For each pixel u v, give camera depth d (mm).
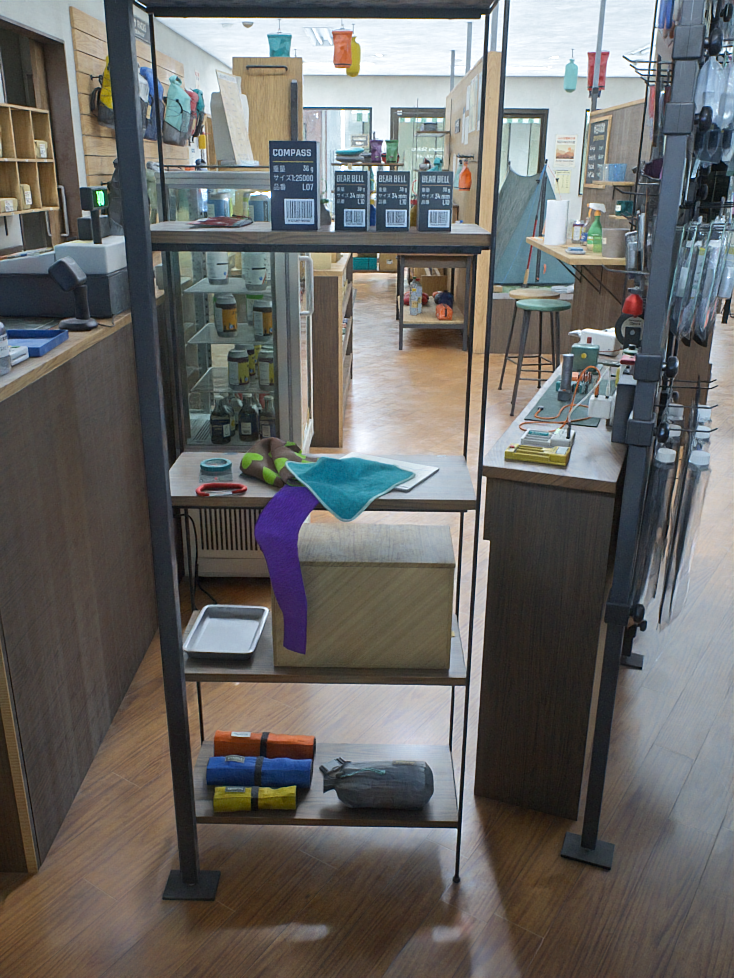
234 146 2439
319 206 1314
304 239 1267
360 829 1810
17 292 2154
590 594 1655
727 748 2074
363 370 5911
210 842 1772
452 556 1503
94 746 2021
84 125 5613
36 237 7690
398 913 1607
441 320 6570
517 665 1765
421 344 6799
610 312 4478
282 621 1524
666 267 1329
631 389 1726
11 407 1540
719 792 1927
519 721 1807
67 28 5349
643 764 2015
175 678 1481
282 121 3821
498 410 4959
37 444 1660
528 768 1838
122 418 2206
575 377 2243
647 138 3891
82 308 2016
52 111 5407
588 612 1669
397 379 5667
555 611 1694
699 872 1707
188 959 1510
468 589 2847
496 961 1511
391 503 1412
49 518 1725
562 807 1839
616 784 1949
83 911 1606
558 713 1767
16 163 4049
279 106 3808
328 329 4071
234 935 1558
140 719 2164
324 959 1512
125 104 1161
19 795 1625
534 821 1836
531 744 1815
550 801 1845
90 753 1993
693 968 1501
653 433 1426
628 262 1702
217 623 1695
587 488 1576
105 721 2101
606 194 4590
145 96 6165
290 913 1605
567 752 1790
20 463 1582
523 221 6568
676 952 1532
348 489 1436
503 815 1853
